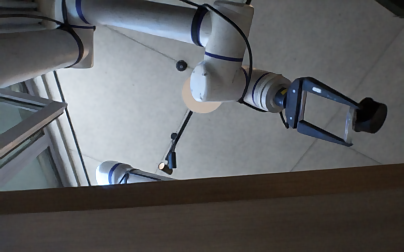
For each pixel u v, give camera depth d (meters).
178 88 2.528
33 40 0.599
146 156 2.885
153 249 0.263
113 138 2.784
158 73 2.462
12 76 0.531
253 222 0.245
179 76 2.474
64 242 0.259
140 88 2.530
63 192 0.267
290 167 2.941
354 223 0.245
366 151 2.839
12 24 2.000
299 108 0.559
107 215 0.242
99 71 2.456
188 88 2.086
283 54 2.374
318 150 2.836
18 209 0.247
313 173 0.258
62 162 2.864
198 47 2.352
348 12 2.208
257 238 0.255
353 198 0.231
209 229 0.249
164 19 0.618
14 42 0.541
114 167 1.000
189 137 2.774
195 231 0.251
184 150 2.847
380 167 0.256
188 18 0.590
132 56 2.392
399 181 0.234
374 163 2.910
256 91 0.617
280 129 2.723
